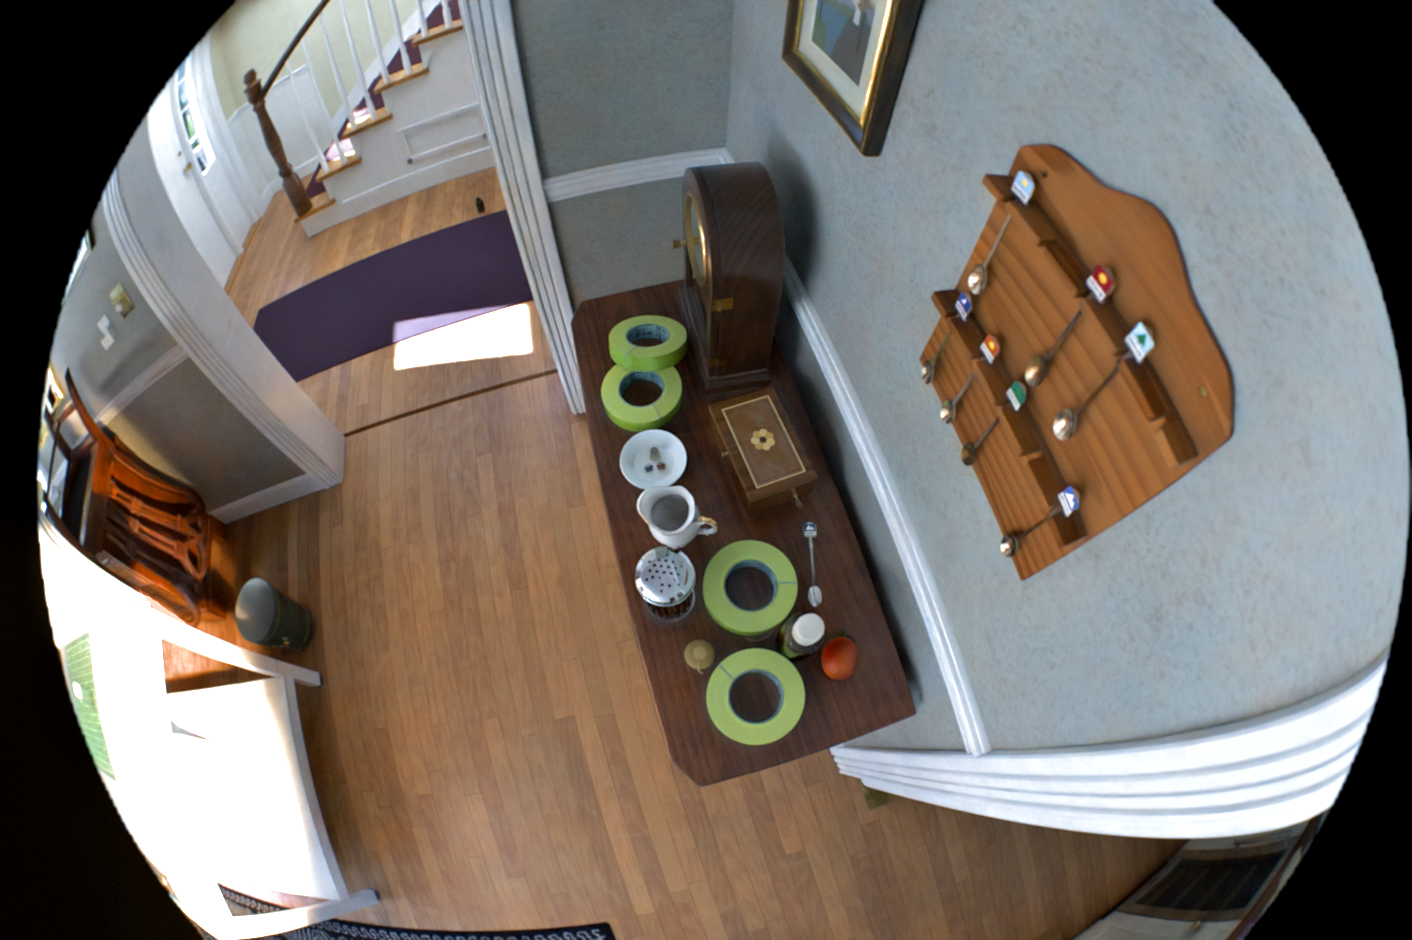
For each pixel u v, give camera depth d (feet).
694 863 4.292
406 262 7.121
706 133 3.445
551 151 3.210
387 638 4.969
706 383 3.236
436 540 5.440
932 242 1.720
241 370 3.649
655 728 4.818
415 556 5.353
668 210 4.028
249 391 3.808
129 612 2.084
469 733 4.663
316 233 7.617
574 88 2.813
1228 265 0.659
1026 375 1.349
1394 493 0.261
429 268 7.049
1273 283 0.550
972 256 1.487
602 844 4.322
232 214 7.020
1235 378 0.732
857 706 2.613
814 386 3.286
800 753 2.511
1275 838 1.948
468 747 4.604
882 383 2.419
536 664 4.997
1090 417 1.196
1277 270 0.526
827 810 4.538
